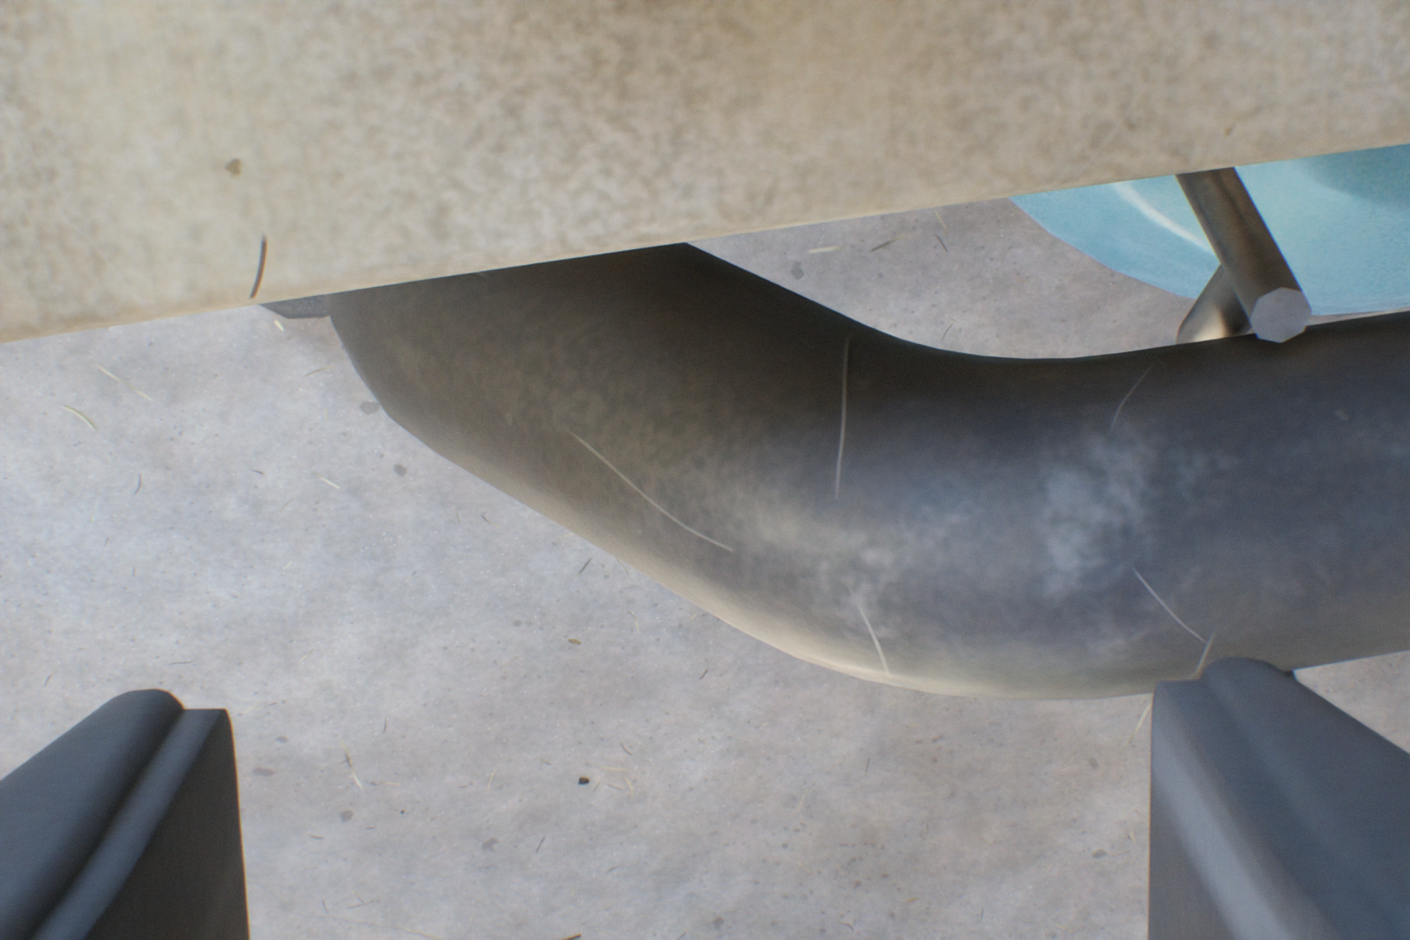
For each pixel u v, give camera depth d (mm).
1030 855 1470
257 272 237
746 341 295
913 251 1267
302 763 1386
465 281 317
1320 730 59
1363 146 243
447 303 318
